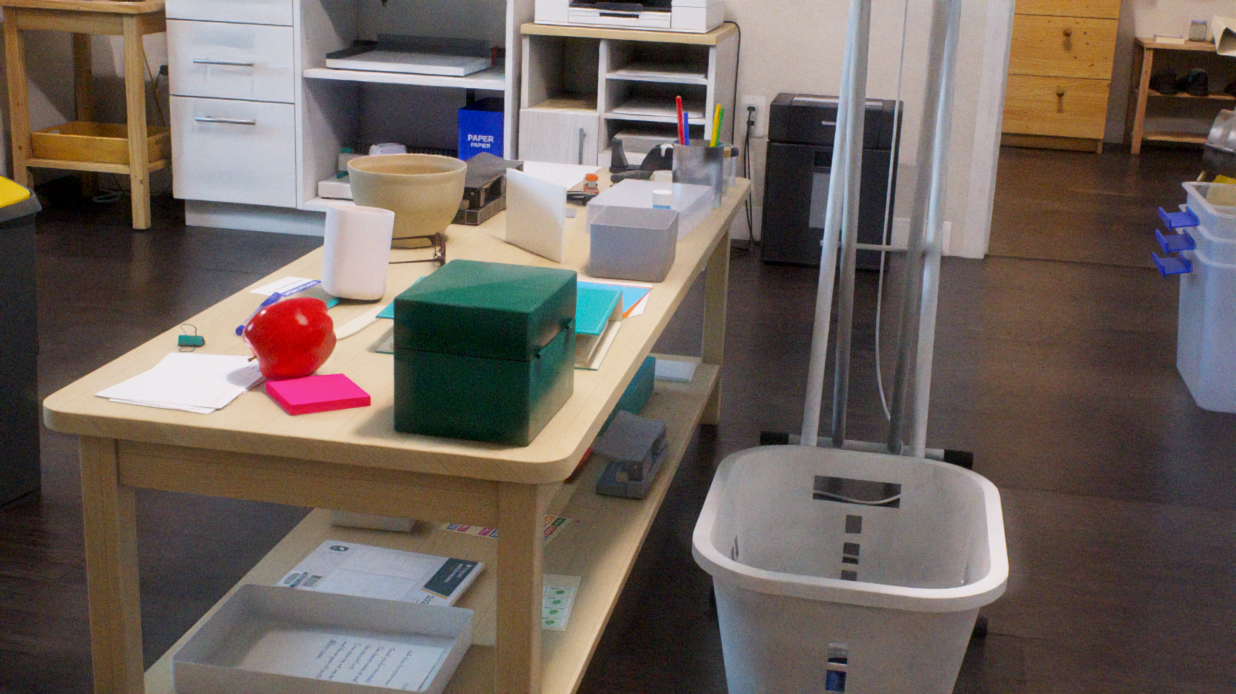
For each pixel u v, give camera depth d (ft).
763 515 6.403
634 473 6.960
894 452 8.748
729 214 7.862
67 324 10.701
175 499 7.753
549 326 4.501
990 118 13.640
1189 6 21.039
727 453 8.746
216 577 6.902
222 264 12.574
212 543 7.256
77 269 12.214
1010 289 12.883
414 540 6.413
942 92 7.629
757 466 6.375
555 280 4.637
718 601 5.510
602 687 6.086
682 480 8.303
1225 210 15.439
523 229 6.861
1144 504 8.250
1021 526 7.878
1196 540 7.797
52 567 6.931
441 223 6.776
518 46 12.966
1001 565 5.362
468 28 14.247
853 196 7.087
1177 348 11.315
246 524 7.488
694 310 11.789
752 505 6.361
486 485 4.471
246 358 5.081
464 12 14.214
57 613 6.500
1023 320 11.908
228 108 13.401
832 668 5.343
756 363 10.487
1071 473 8.661
